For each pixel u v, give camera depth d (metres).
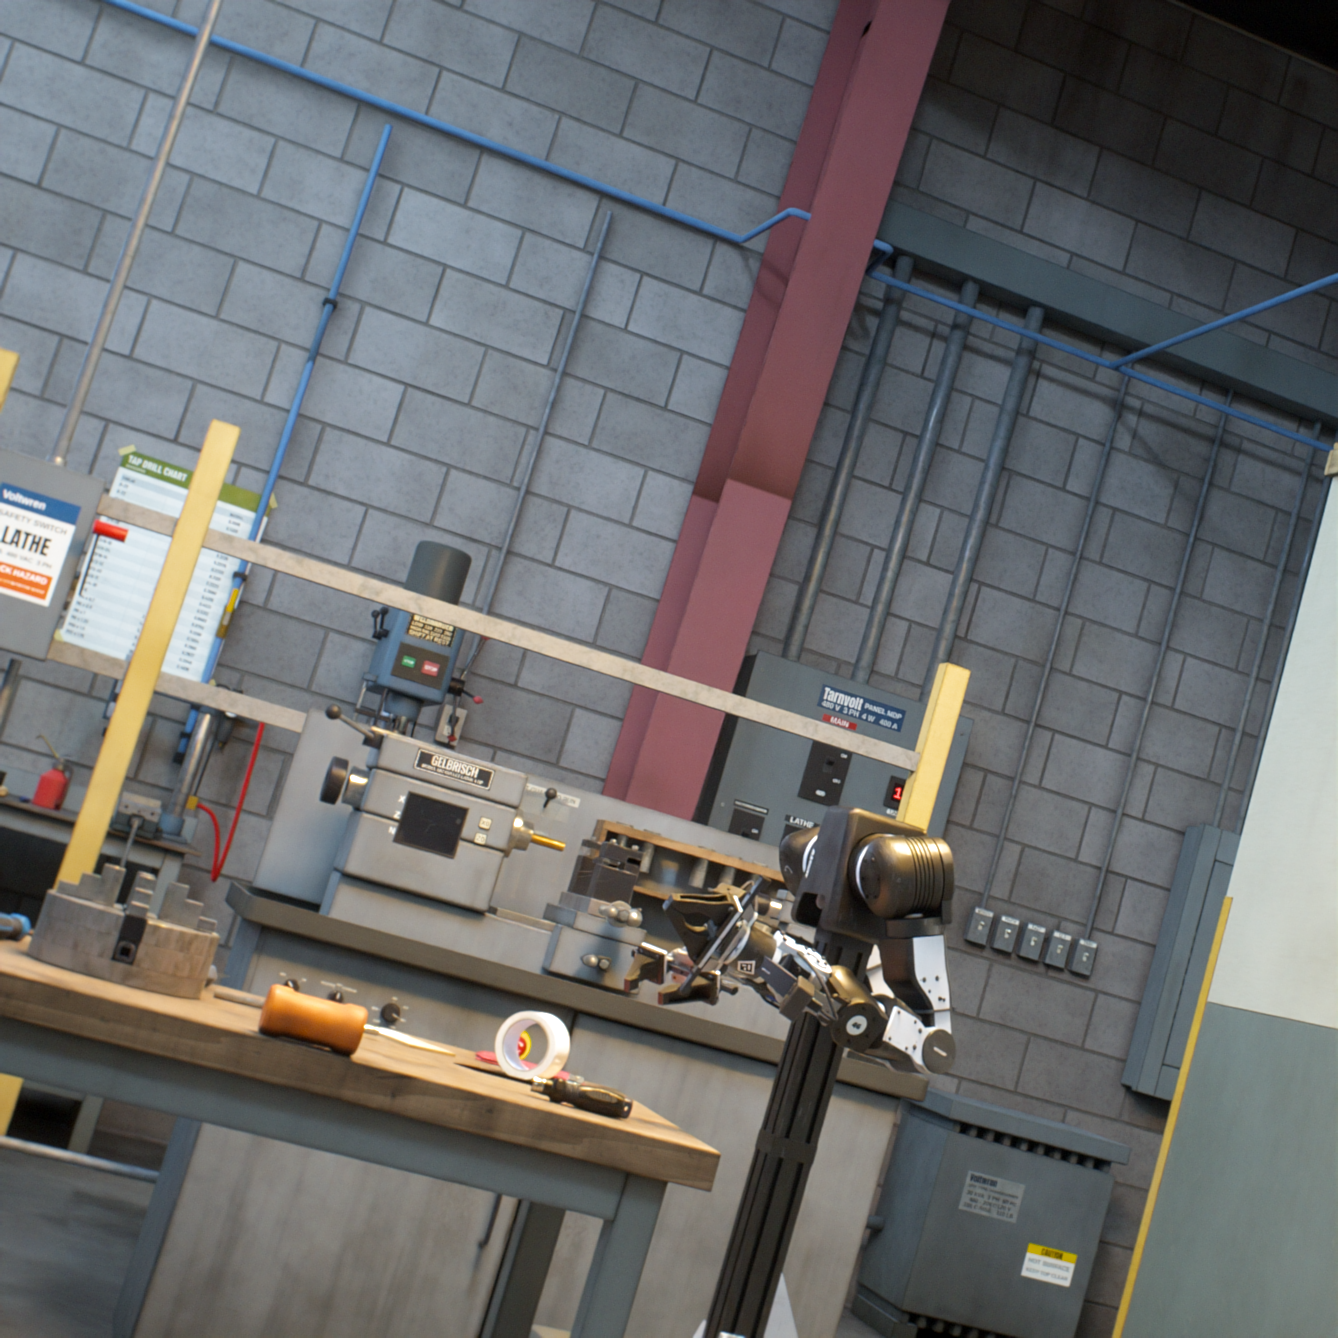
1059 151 8.492
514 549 7.743
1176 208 8.636
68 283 7.329
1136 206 8.582
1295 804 6.148
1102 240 8.528
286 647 7.481
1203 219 8.670
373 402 7.619
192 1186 4.159
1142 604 8.493
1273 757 6.346
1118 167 8.566
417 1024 4.320
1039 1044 8.252
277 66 7.534
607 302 7.899
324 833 4.788
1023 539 8.351
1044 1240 7.661
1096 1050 8.324
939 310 8.298
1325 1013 5.680
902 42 7.651
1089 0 8.569
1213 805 8.536
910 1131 7.881
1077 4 8.553
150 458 7.376
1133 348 8.491
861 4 8.252
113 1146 6.971
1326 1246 5.357
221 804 7.388
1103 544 8.458
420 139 7.723
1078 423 8.450
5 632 4.573
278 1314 4.194
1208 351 8.475
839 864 3.151
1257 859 6.248
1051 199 8.469
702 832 5.051
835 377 8.153
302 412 7.542
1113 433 8.467
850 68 8.223
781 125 8.144
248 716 4.841
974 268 8.190
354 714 6.903
